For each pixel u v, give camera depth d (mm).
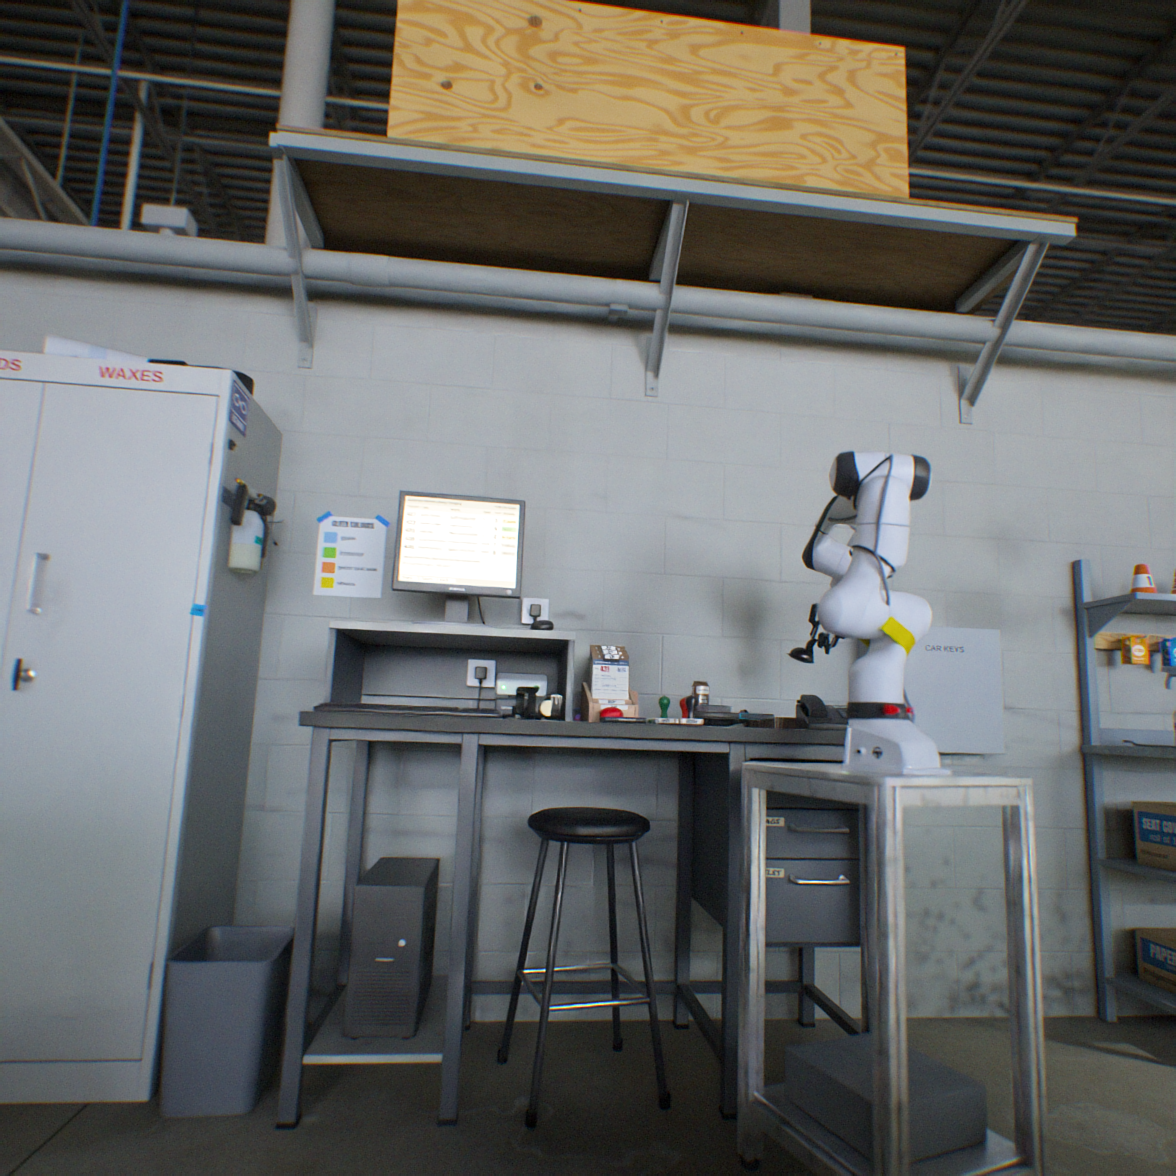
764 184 2257
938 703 2478
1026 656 2638
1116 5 5202
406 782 2346
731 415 2645
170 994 1695
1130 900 2552
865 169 2374
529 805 2377
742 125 2347
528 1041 2140
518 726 1796
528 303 2621
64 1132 1603
